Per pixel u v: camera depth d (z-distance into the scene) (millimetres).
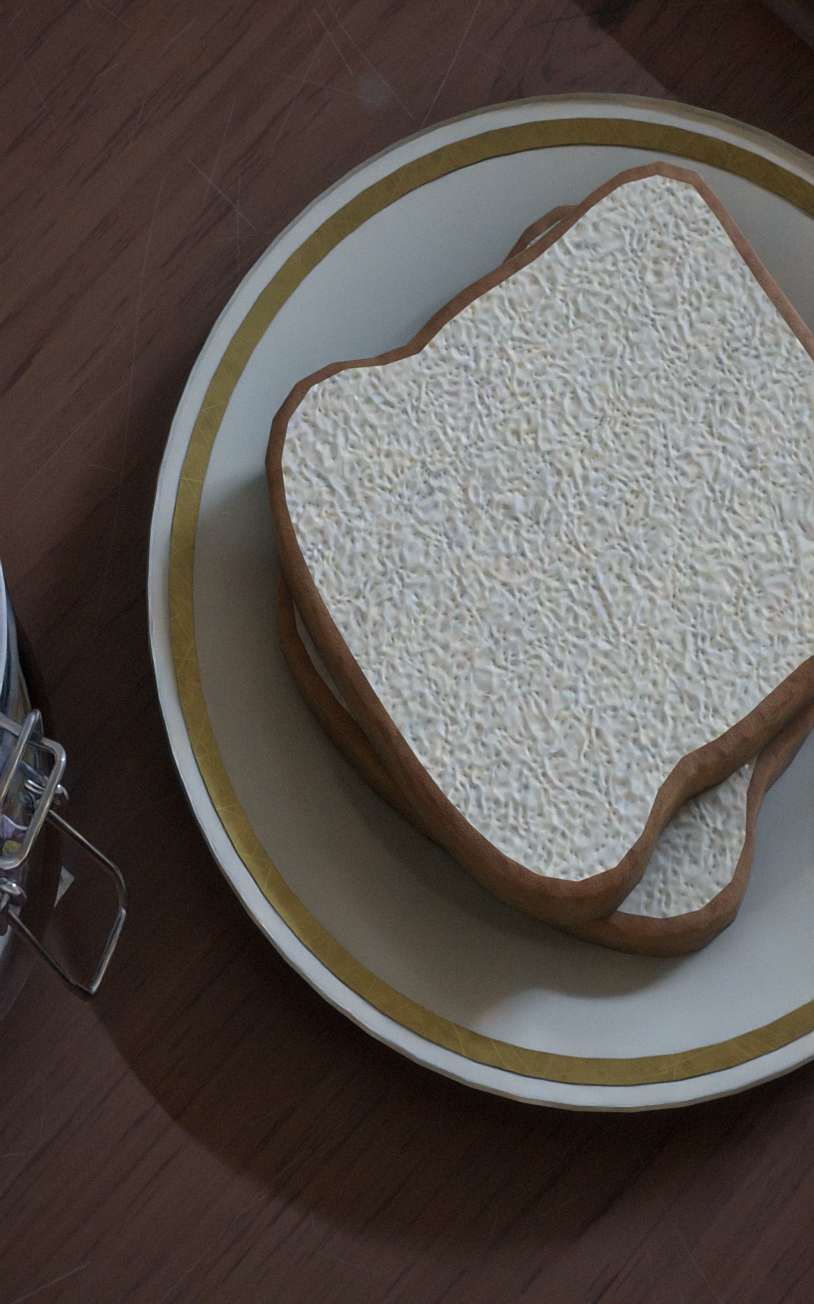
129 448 662
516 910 619
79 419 664
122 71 692
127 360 668
